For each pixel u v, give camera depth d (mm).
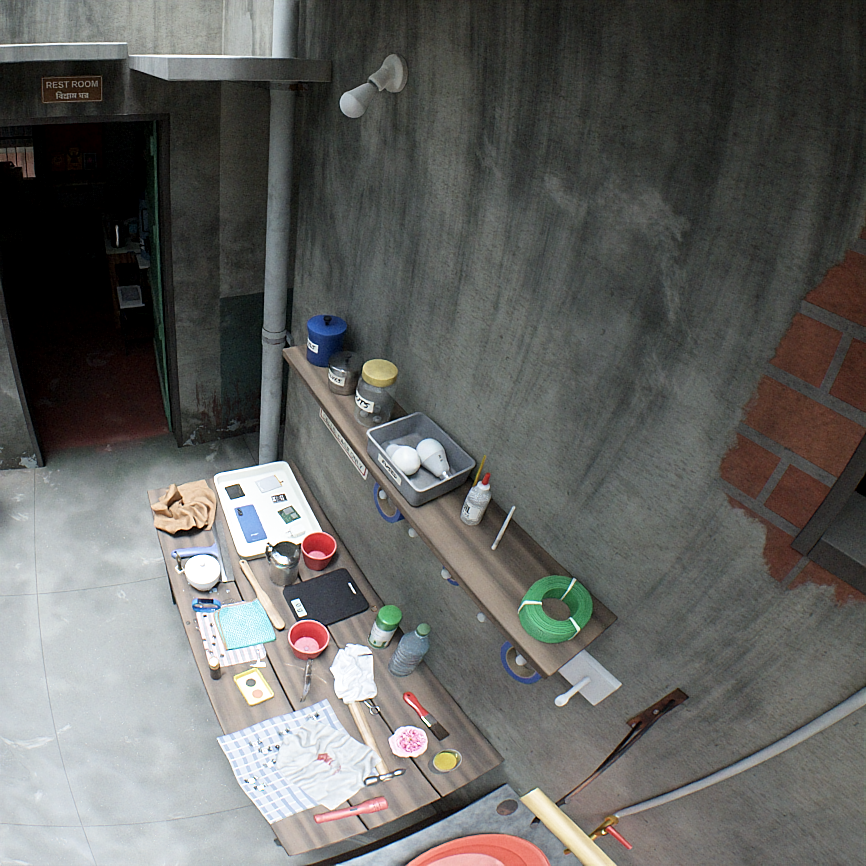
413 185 1008
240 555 1257
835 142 283
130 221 4244
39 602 1543
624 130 551
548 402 666
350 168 1252
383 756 587
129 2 2072
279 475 1629
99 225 5351
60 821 475
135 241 4032
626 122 548
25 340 3676
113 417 2918
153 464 2547
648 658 350
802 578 188
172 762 880
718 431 391
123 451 2625
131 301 3612
